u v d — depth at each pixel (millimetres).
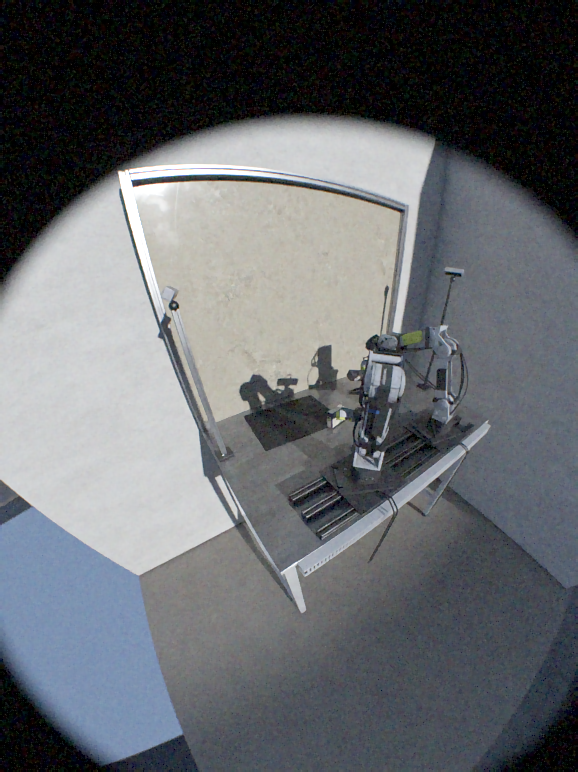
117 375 667
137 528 1129
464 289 1021
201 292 627
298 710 873
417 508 1712
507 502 1387
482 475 1503
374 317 1107
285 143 411
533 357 898
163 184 349
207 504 1351
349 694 919
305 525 621
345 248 767
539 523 1204
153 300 541
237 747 734
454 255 946
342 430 913
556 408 899
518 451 1194
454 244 906
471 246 844
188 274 566
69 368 547
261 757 707
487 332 1048
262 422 965
